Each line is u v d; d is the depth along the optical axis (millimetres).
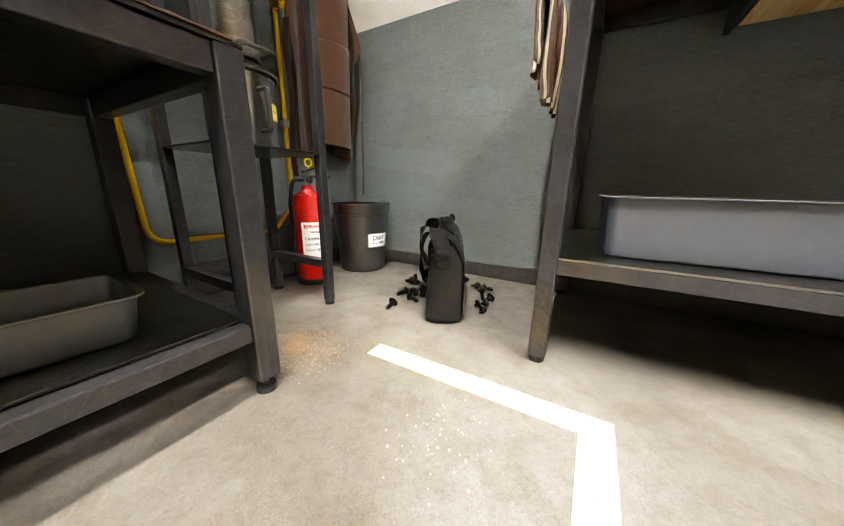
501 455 415
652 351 692
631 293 996
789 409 513
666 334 776
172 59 351
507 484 374
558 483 376
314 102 783
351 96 1327
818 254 451
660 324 834
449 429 458
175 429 449
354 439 437
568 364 634
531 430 459
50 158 670
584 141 930
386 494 359
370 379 573
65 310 358
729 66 777
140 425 455
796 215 451
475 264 1266
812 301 414
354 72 1376
